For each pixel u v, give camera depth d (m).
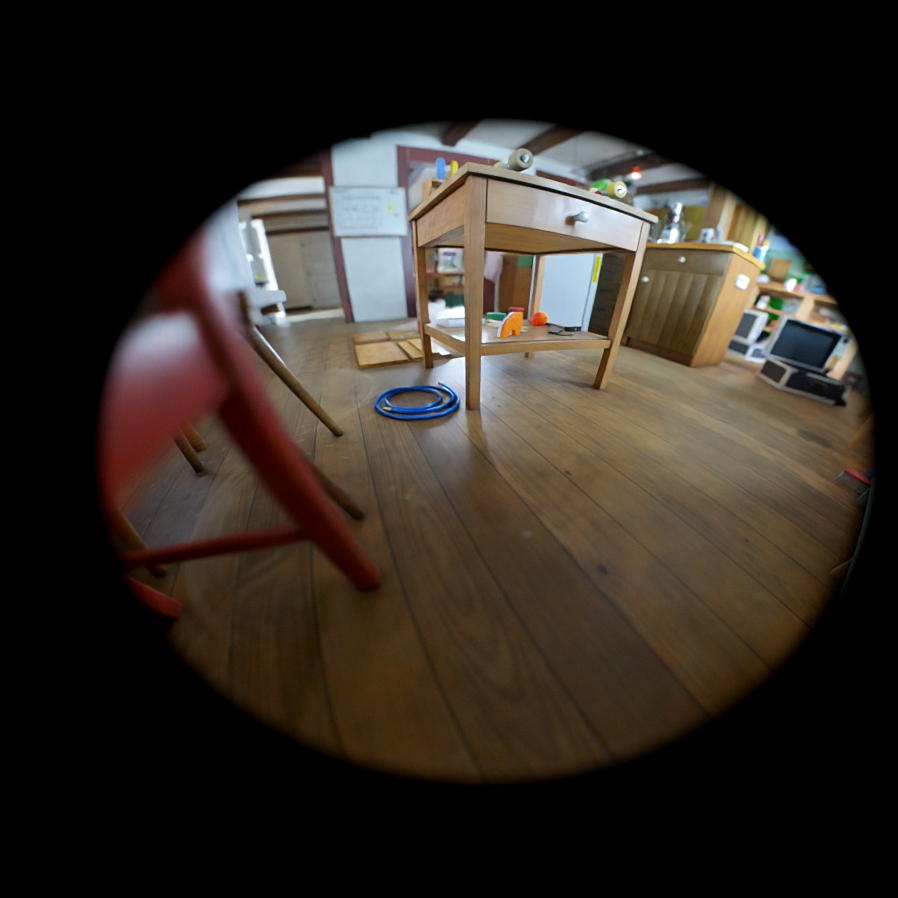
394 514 0.511
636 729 0.216
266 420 0.166
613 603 0.365
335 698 0.243
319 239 4.915
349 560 0.306
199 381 0.106
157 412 0.077
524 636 0.328
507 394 1.031
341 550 0.287
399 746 0.205
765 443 0.788
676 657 0.287
